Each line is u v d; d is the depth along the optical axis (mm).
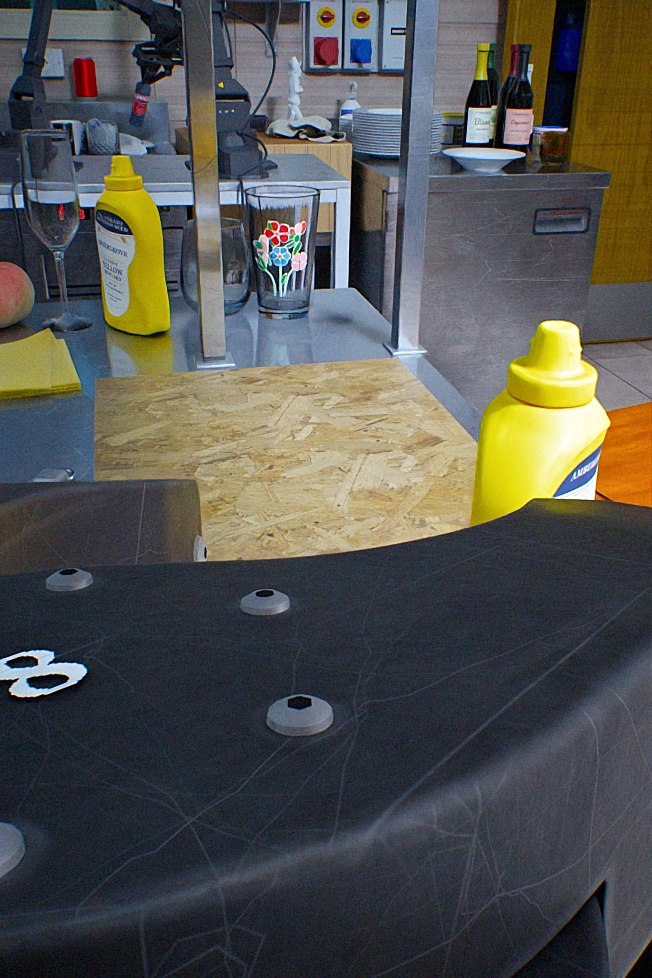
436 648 53
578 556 70
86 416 770
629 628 55
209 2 747
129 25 2686
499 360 2461
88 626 57
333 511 619
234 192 1794
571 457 385
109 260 961
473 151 2363
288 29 2811
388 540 584
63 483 111
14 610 60
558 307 2431
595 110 3273
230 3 2737
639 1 3133
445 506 628
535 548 73
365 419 769
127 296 961
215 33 1934
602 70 3212
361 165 2358
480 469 395
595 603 60
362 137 2400
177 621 58
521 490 383
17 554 94
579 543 75
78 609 60
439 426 757
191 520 143
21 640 55
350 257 2561
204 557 146
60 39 2659
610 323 3704
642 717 51
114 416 766
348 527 599
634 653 52
